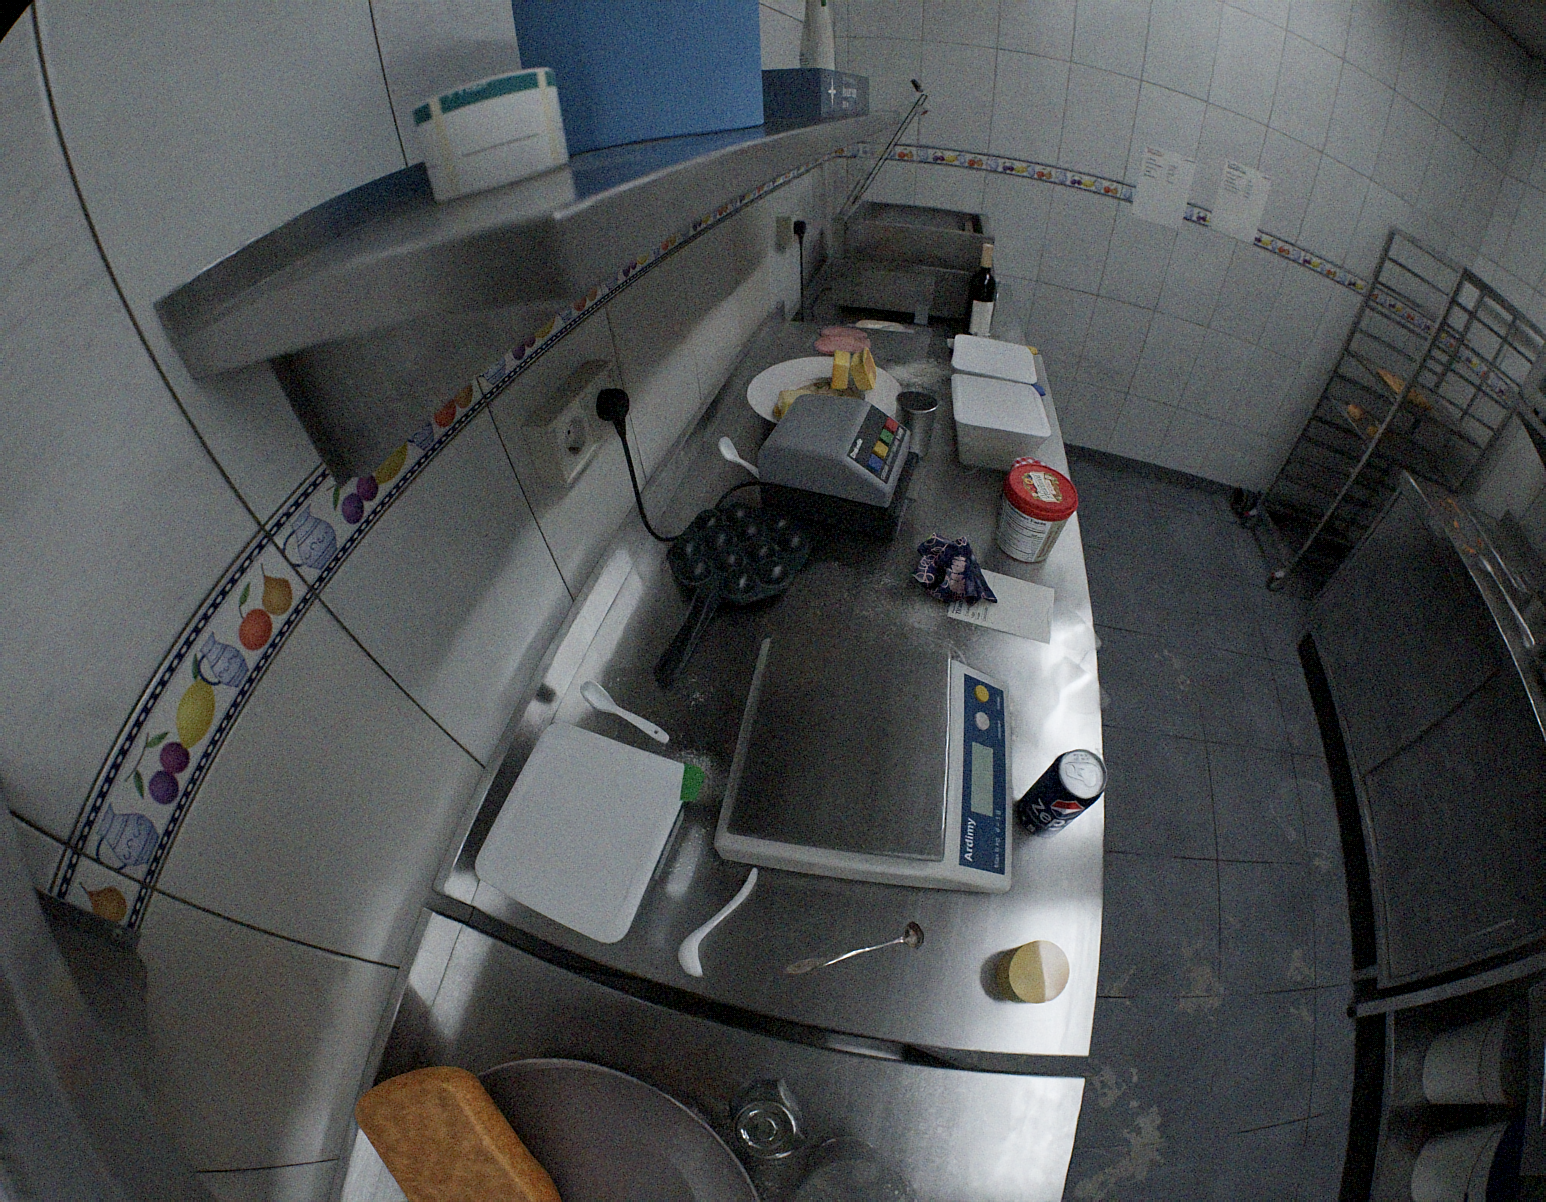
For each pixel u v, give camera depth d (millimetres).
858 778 516
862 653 603
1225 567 1981
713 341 1016
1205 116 1074
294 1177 218
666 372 856
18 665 103
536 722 629
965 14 1082
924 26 1154
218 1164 149
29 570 108
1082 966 465
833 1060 429
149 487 181
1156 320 1766
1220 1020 989
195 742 232
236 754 266
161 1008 163
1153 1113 874
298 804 324
